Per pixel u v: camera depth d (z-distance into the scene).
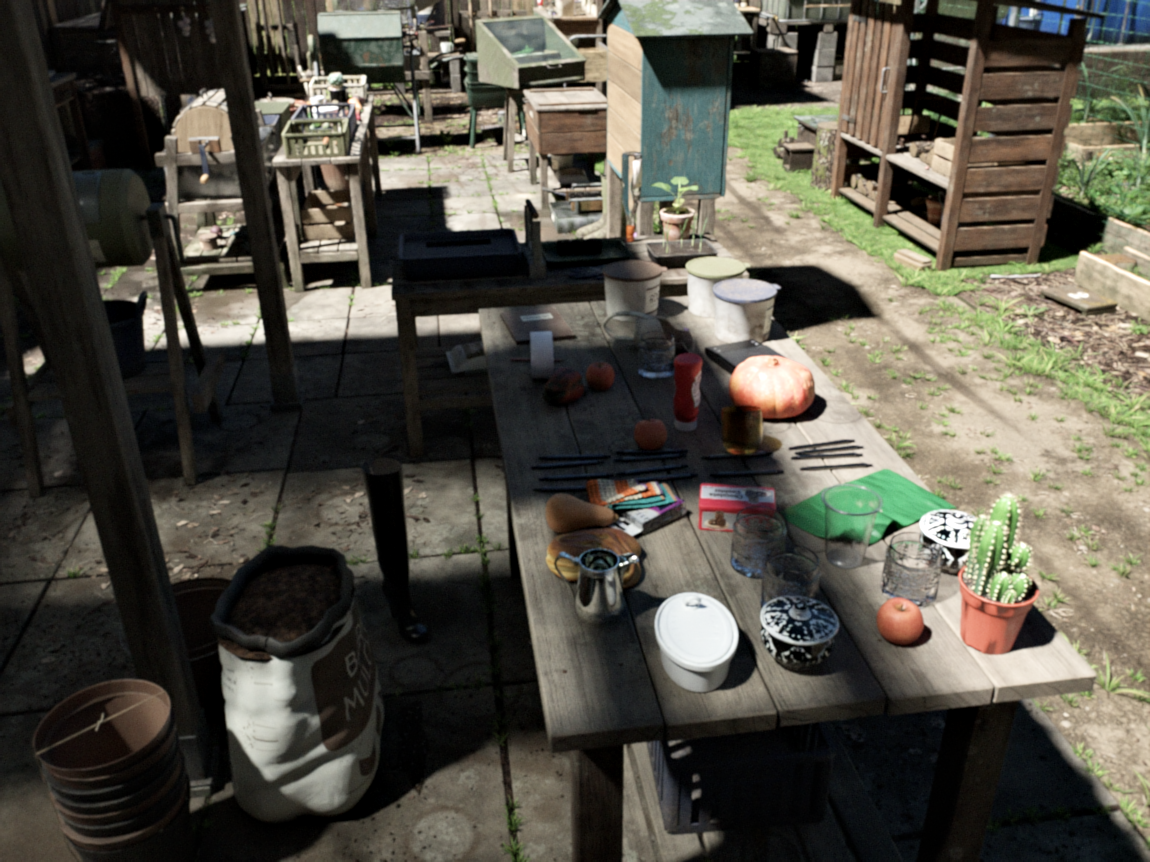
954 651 1.402
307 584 2.101
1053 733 2.322
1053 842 2.050
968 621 1.392
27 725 2.378
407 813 2.133
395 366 4.286
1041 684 1.351
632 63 3.986
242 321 4.792
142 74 7.486
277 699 1.943
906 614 1.390
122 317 3.484
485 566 2.955
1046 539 3.053
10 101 1.524
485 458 3.544
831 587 1.539
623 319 2.567
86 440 1.789
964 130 4.994
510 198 6.872
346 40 7.840
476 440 3.663
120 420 1.804
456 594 2.827
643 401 2.143
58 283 1.657
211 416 3.801
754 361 2.088
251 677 1.951
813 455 1.902
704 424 2.042
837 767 1.921
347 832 2.090
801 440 1.974
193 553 3.025
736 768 1.722
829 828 1.793
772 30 11.246
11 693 2.478
